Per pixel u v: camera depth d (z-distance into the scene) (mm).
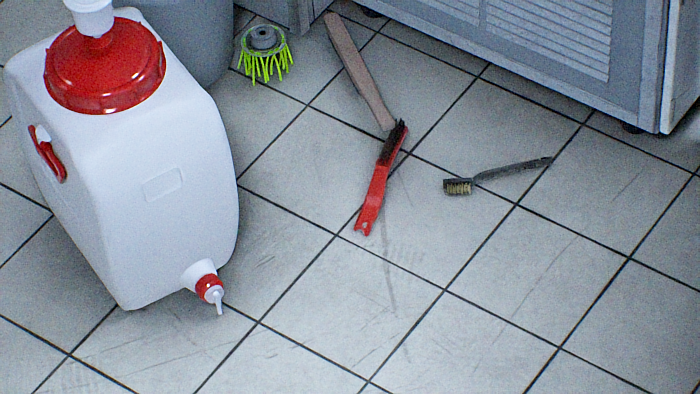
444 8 3256
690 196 3156
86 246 3017
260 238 3153
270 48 3339
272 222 3173
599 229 3123
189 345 3023
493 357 2974
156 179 2855
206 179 2907
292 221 3172
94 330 3053
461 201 3178
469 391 2936
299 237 3150
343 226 3159
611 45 3073
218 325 3044
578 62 3148
